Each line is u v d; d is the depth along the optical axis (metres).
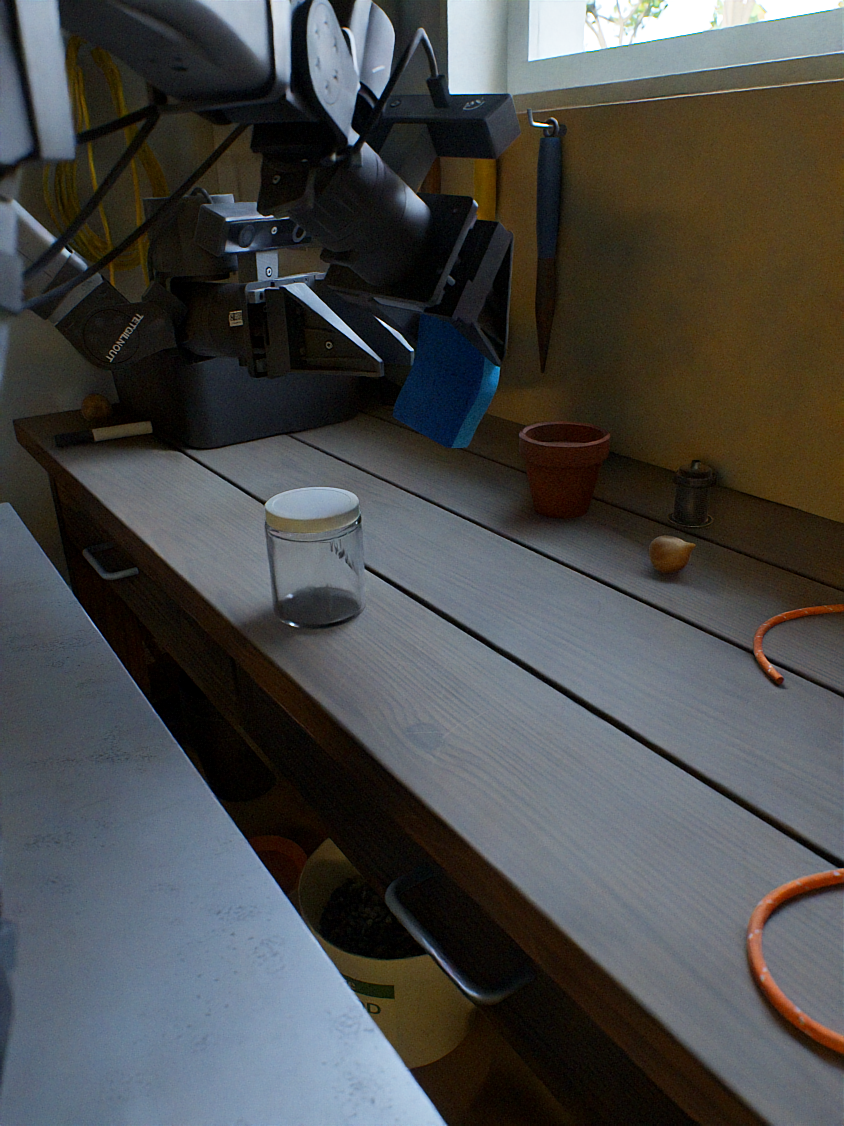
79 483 1.020
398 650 0.640
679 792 0.487
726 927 0.399
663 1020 0.357
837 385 0.808
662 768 0.507
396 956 1.028
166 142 1.761
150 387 1.184
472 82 1.192
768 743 0.526
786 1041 0.347
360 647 0.645
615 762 0.513
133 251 1.793
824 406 0.824
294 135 0.470
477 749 0.527
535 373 1.146
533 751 0.524
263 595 0.729
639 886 0.424
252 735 0.828
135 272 1.809
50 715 0.583
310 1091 0.339
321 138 0.465
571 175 1.009
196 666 0.918
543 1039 0.504
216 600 0.723
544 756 0.520
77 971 0.393
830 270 0.786
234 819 1.452
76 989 0.384
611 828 0.461
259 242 0.683
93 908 0.427
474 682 0.597
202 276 0.721
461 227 0.542
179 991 0.382
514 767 0.511
